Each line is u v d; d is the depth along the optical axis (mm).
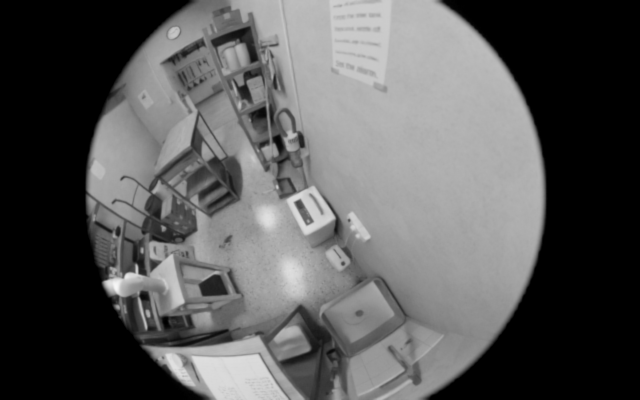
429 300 420
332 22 226
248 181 1905
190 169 2077
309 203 1080
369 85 297
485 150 131
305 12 251
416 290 502
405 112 256
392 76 226
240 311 1098
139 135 1382
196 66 3328
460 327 237
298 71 555
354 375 368
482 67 64
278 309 1121
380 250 718
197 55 2977
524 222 76
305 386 382
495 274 138
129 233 888
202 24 903
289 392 219
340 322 810
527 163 59
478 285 187
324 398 254
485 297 157
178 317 829
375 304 851
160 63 982
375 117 348
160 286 495
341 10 176
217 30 501
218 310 1084
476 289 192
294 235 1493
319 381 382
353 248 1216
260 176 1929
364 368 396
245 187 1858
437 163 244
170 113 1835
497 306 110
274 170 1779
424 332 413
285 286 1237
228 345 324
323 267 1311
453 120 166
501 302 101
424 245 380
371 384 259
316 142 843
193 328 885
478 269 190
